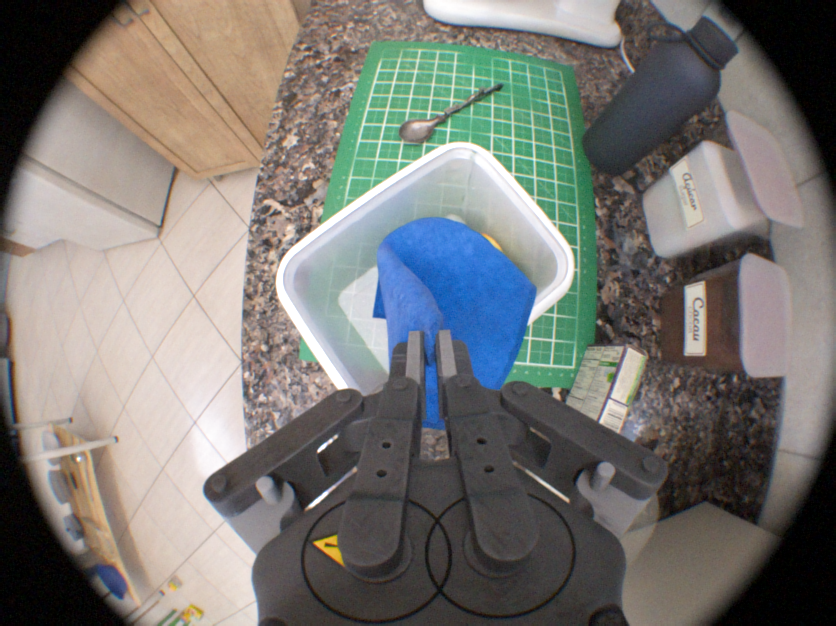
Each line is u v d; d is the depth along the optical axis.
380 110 0.334
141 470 1.134
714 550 0.159
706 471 0.277
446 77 0.340
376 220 0.239
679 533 0.216
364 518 0.053
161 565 1.054
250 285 0.315
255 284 0.315
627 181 0.324
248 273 0.316
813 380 0.144
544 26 0.331
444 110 0.322
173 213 1.293
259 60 0.622
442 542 0.055
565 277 0.204
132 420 1.168
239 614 1.026
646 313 0.305
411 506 0.064
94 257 1.285
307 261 0.224
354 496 0.059
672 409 0.291
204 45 0.505
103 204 0.837
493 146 0.326
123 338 1.220
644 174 0.325
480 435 0.076
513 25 0.340
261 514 0.065
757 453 0.208
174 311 1.231
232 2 0.404
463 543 0.054
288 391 0.301
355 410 0.095
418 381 0.112
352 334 0.304
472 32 0.357
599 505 0.063
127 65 0.439
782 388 0.192
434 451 0.292
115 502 1.100
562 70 0.343
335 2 0.376
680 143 0.333
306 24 0.368
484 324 0.206
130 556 1.047
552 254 0.218
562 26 0.326
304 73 0.351
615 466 0.065
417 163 0.214
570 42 0.356
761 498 0.178
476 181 0.244
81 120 0.584
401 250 0.248
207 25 0.444
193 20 0.410
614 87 0.344
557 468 0.083
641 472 0.061
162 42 0.426
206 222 1.280
